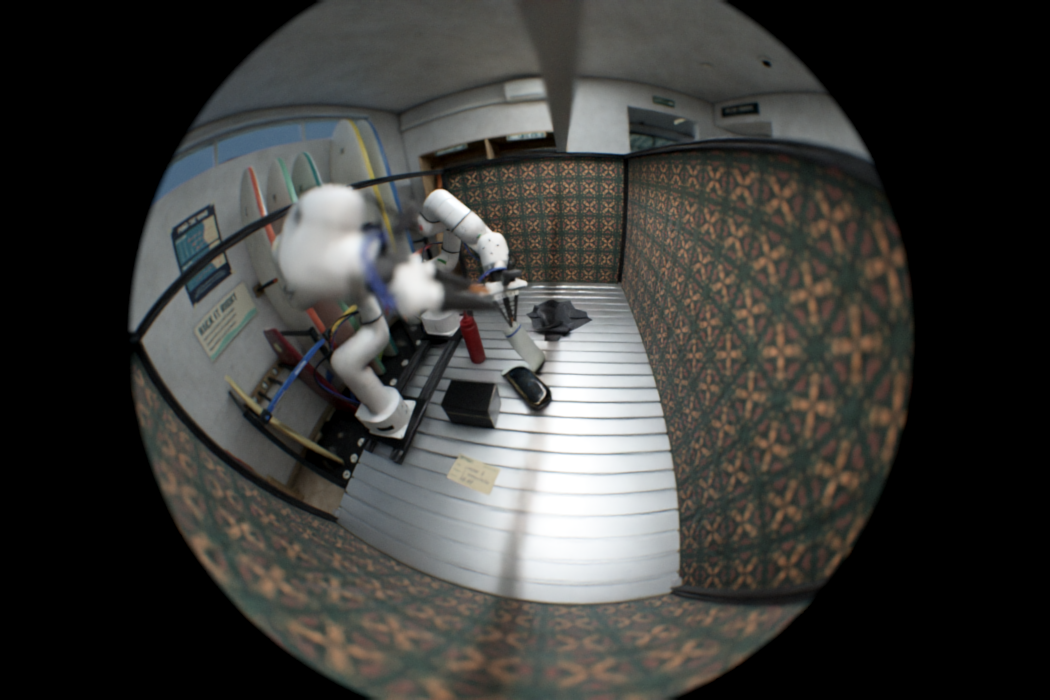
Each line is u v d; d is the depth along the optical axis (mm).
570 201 921
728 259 274
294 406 1216
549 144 2192
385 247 222
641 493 407
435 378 715
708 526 217
